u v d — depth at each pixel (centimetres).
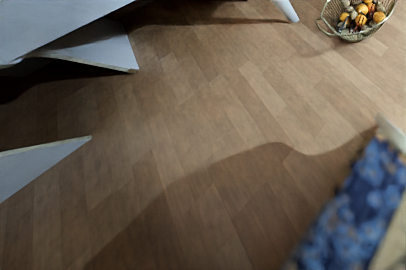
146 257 39.4
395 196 13.1
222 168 48.3
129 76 65.8
